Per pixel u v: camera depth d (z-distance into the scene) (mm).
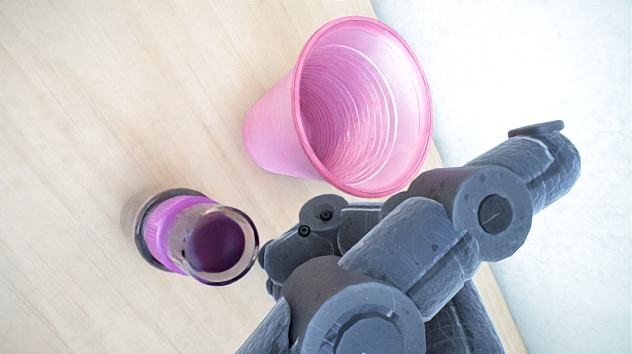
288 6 214
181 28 182
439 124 297
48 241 152
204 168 187
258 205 202
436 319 75
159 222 102
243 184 198
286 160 158
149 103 173
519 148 76
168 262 103
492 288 318
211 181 188
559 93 220
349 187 134
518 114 245
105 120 163
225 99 193
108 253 163
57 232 153
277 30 210
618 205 233
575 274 287
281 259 100
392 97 170
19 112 147
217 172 190
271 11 208
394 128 171
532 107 236
